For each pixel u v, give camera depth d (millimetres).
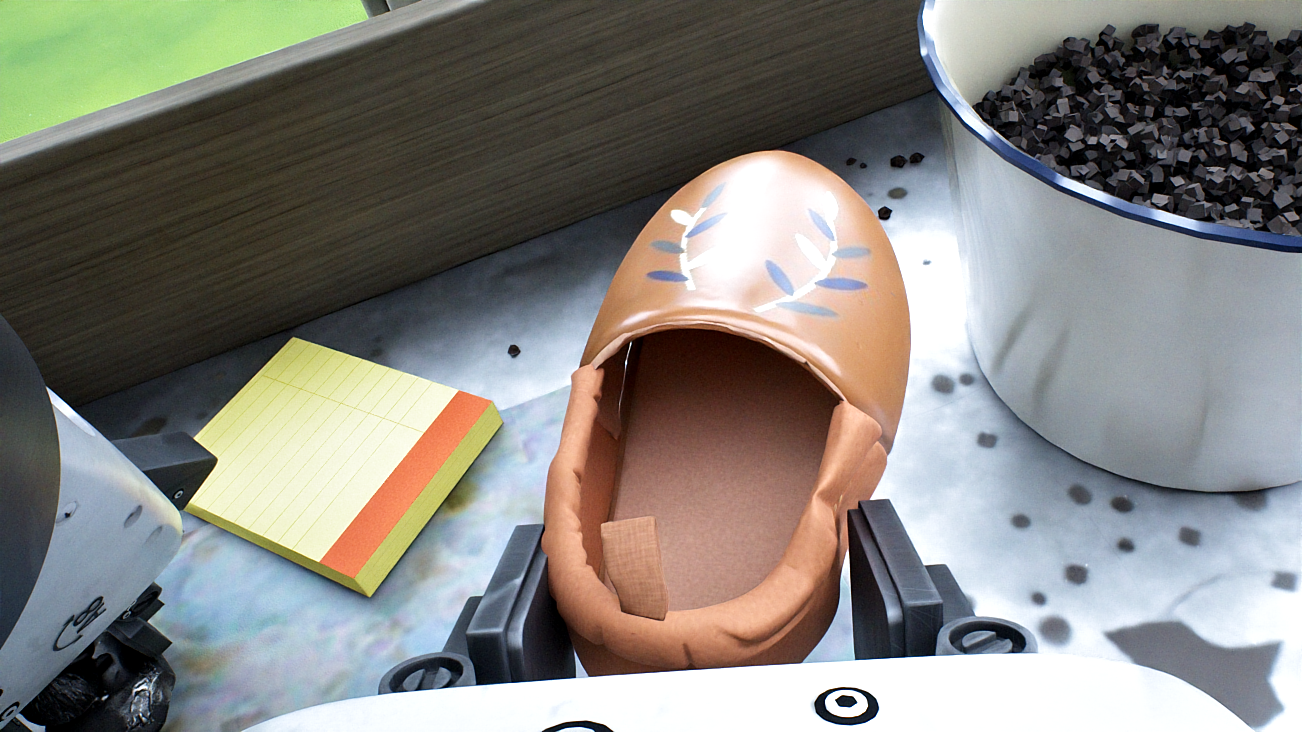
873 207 400
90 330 377
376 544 310
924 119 431
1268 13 318
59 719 284
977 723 83
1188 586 278
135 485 209
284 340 407
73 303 367
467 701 93
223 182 354
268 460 344
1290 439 261
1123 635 272
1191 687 87
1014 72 325
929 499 310
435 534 328
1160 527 291
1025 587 286
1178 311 226
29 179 329
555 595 153
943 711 85
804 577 148
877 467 172
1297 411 248
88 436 195
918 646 129
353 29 343
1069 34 328
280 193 364
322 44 340
